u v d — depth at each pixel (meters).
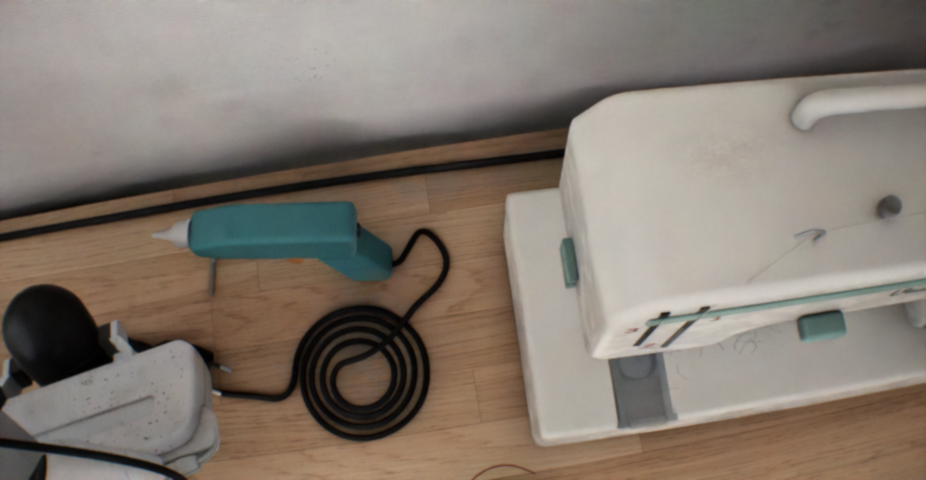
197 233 0.555
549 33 0.565
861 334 0.538
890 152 0.374
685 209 0.364
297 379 0.618
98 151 0.612
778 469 0.593
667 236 0.360
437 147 0.676
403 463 0.599
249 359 0.623
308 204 0.551
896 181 0.369
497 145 0.676
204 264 0.647
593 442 0.602
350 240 0.546
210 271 0.590
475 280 0.641
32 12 0.439
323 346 0.621
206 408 0.488
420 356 0.623
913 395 0.608
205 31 0.494
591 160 0.390
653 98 0.381
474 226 0.654
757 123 0.377
